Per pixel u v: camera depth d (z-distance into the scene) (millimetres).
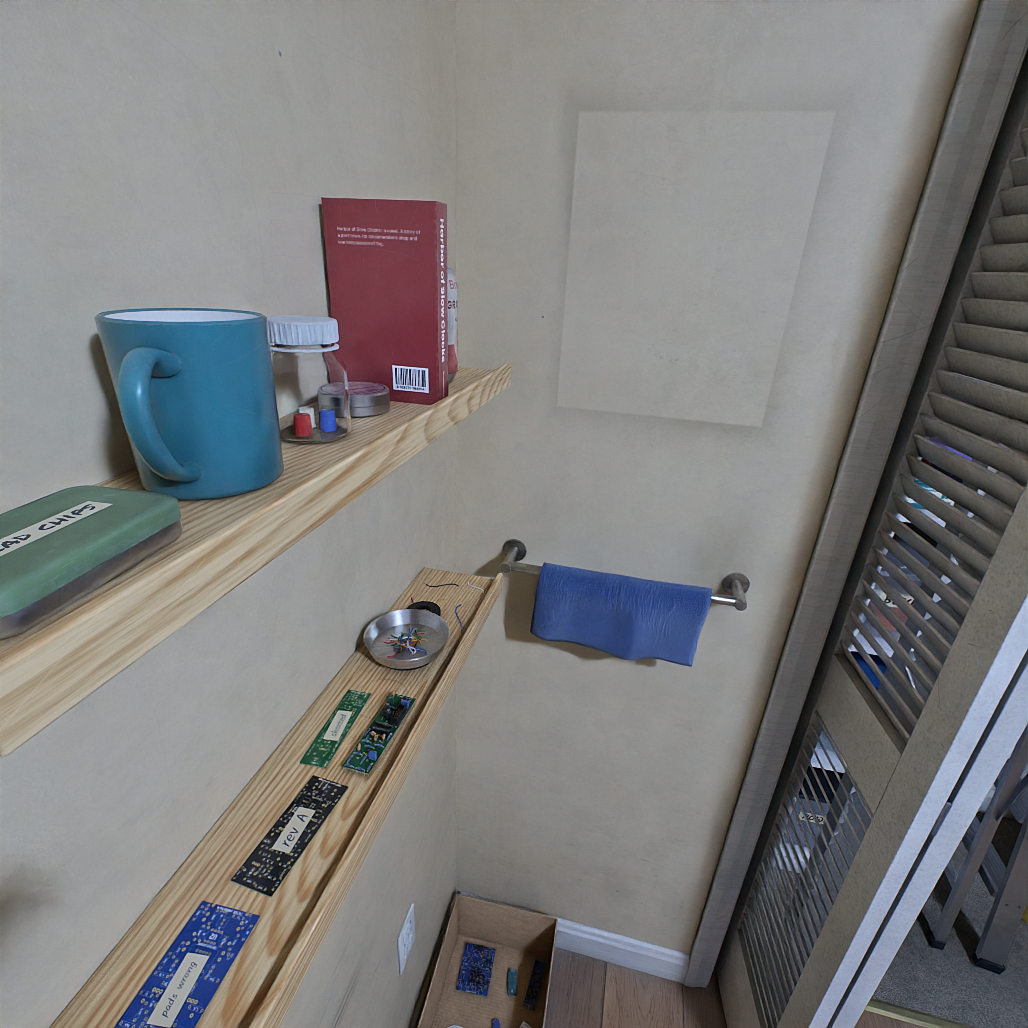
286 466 369
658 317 812
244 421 306
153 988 368
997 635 617
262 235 436
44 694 181
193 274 377
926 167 676
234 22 381
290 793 507
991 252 682
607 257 796
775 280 760
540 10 703
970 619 658
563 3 695
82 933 364
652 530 947
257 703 514
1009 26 604
